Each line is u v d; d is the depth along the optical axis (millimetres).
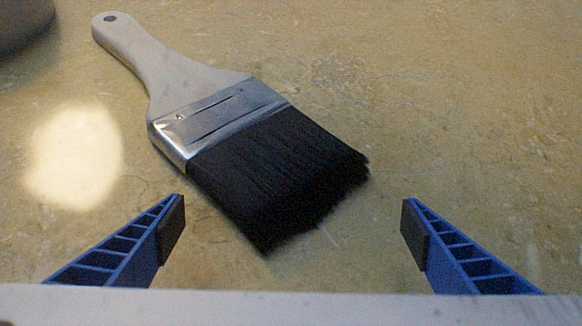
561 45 361
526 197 235
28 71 273
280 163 215
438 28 360
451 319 77
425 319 77
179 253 193
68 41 300
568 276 202
